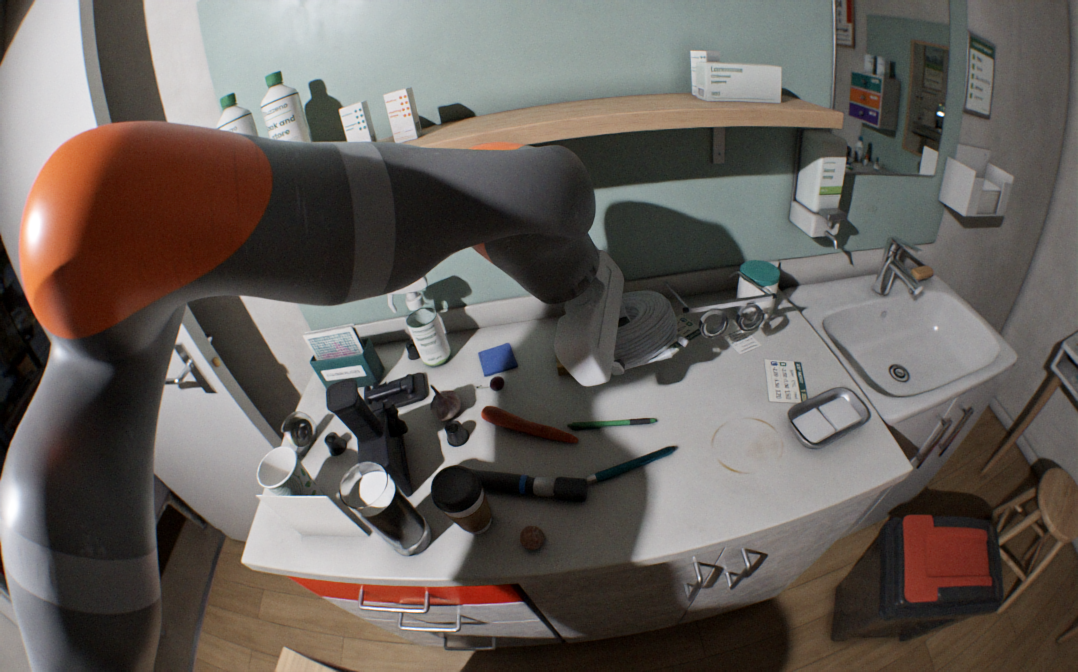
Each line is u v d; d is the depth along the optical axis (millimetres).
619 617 755
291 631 1000
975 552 533
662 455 573
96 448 118
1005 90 559
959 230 855
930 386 742
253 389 968
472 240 329
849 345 877
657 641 977
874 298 830
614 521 510
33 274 75
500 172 325
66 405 113
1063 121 559
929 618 512
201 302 779
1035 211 812
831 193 678
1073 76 411
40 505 62
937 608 510
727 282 880
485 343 849
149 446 174
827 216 674
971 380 571
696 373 707
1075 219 657
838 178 659
